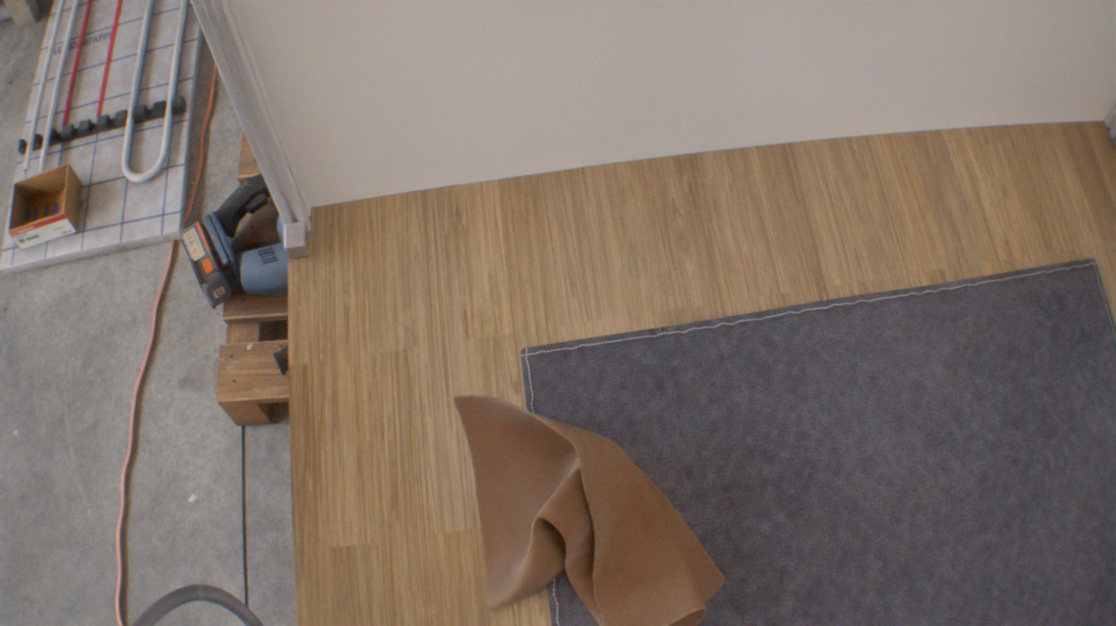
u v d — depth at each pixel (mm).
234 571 1439
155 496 1485
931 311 679
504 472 635
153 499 1483
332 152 663
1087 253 706
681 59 634
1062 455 631
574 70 629
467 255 702
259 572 1439
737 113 698
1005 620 585
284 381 1444
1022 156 744
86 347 1592
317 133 641
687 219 714
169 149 1726
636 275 695
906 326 675
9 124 1808
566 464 632
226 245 1451
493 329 678
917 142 746
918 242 708
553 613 595
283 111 613
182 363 1581
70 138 1739
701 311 684
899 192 726
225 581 1432
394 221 714
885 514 618
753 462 635
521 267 698
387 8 549
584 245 705
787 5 597
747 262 700
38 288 1642
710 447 639
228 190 1721
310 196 705
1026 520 613
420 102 632
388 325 679
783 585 601
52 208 1675
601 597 595
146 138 1738
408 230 710
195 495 1487
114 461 1507
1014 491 622
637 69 637
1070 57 673
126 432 1529
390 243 706
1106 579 591
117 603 1400
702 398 653
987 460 632
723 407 650
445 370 666
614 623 584
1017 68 683
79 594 1411
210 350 1591
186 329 1607
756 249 704
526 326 679
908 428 643
